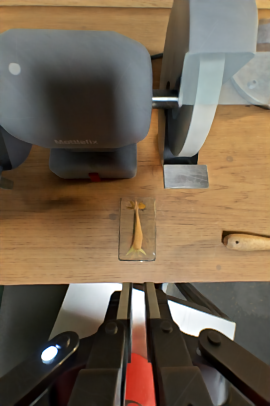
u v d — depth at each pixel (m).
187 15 0.133
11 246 0.298
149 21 0.406
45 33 0.160
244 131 0.351
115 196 0.319
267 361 1.048
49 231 0.304
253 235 0.308
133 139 0.213
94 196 0.318
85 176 0.303
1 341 1.047
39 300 1.094
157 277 0.292
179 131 0.213
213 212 0.316
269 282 1.138
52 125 0.181
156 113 0.356
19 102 0.165
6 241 0.300
